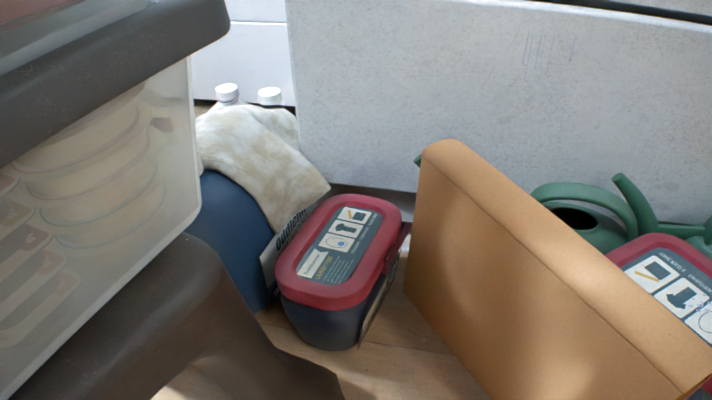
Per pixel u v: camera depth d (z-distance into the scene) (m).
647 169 0.577
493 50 0.520
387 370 0.582
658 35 0.465
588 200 0.540
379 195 0.714
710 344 0.408
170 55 0.259
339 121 0.628
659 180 0.584
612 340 0.349
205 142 0.537
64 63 0.205
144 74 0.247
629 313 0.341
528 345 0.451
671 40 0.464
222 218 0.521
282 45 0.937
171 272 0.338
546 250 0.399
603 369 0.365
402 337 0.620
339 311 0.531
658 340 0.320
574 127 0.562
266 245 0.589
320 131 0.645
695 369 0.298
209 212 0.512
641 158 0.569
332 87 0.595
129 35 0.232
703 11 0.445
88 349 0.286
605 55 0.494
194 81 1.036
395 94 0.584
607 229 0.574
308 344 0.613
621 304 0.348
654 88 0.505
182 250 0.356
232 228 0.533
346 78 0.583
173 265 0.344
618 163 0.581
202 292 0.338
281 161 0.578
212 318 0.351
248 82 1.011
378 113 0.607
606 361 0.360
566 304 0.387
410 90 0.576
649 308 0.341
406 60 0.551
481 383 0.556
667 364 0.308
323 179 0.594
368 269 0.527
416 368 0.583
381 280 0.582
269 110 0.646
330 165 0.681
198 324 0.339
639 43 0.476
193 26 0.268
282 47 0.940
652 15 0.486
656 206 0.612
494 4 0.486
